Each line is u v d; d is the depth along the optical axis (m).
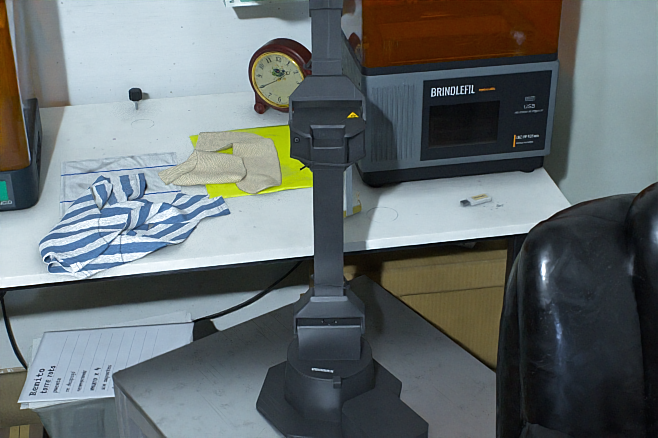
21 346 2.568
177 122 2.187
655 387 1.129
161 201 1.922
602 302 1.119
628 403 1.139
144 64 2.290
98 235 1.778
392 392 1.701
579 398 1.131
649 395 1.136
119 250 1.770
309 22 2.310
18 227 1.854
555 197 1.928
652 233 1.099
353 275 2.086
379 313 1.892
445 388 1.723
